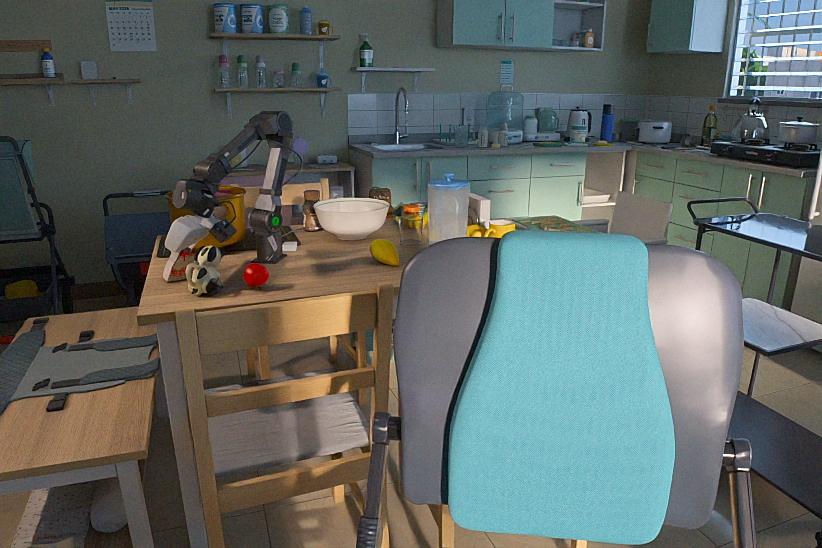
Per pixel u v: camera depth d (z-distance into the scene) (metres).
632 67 4.360
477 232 1.857
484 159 3.556
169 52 3.309
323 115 3.704
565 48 3.845
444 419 0.816
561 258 0.744
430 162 3.399
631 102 4.444
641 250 0.737
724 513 1.733
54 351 1.755
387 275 1.596
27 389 1.540
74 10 3.088
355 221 1.879
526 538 1.651
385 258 1.665
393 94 3.816
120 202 3.454
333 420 1.416
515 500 0.786
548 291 0.743
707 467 0.768
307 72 3.599
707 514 0.784
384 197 2.515
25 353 1.755
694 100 4.032
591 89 4.297
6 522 1.673
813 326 1.855
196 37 3.334
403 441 0.827
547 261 0.746
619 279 0.732
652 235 2.138
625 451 0.744
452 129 4.023
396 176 3.400
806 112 3.254
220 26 3.225
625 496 0.760
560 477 0.764
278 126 1.627
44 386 1.535
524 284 0.749
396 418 0.864
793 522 1.684
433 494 0.852
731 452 0.786
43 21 3.053
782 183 2.872
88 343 1.818
